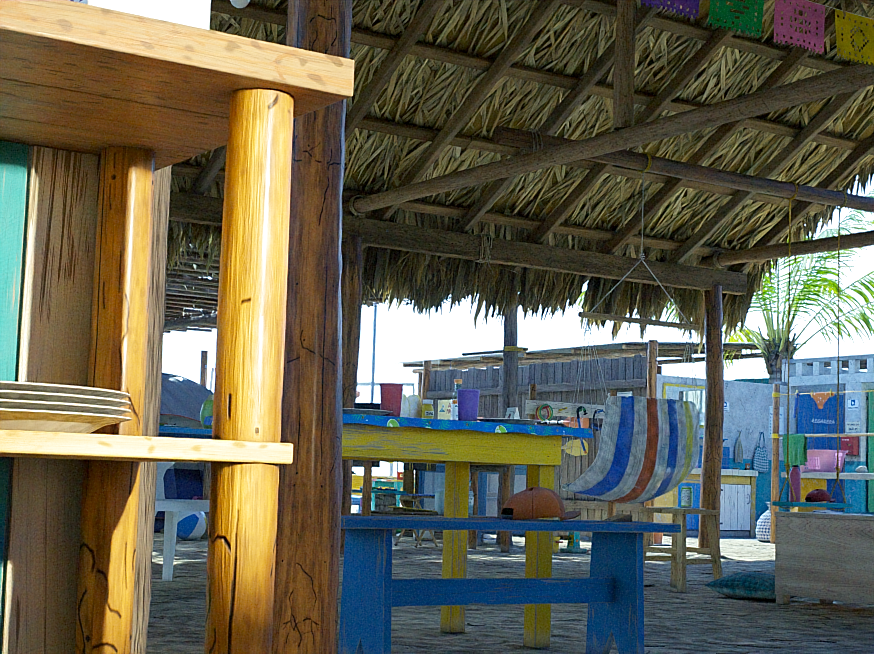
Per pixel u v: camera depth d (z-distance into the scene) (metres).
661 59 10.654
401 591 4.469
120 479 1.808
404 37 9.628
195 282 15.932
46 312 1.849
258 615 1.501
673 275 12.694
